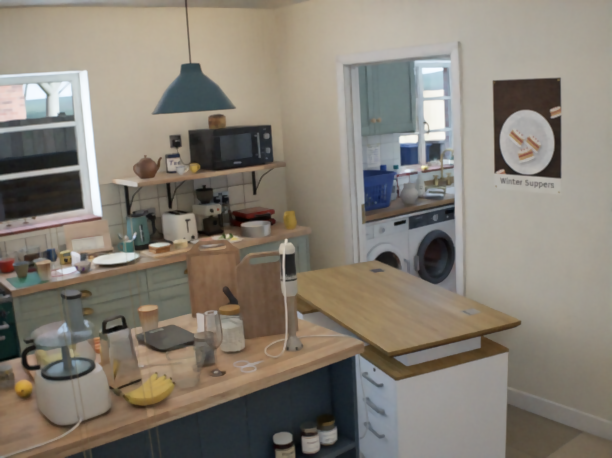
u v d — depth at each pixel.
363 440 3.225
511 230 3.610
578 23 3.082
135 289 3.896
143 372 2.272
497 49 3.479
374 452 3.124
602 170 3.122
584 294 3.309
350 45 4.374
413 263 5.368
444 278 5.557
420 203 5.359
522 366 3.692
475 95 3.648
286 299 2.380
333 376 2.573
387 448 2.989
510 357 3.751
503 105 3.512
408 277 3.843
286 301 2.387
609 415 3.288
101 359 2.164
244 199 4.995
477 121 3.669
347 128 4.537
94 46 4.155
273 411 2.434
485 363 3.012
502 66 3.474
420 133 6.325
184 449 2.216
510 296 3.686
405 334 2.945
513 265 3.636
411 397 2.876
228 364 2.310
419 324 3.060
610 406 3.277
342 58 4.431
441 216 5.506
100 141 4.262
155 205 4.549
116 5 4.170
